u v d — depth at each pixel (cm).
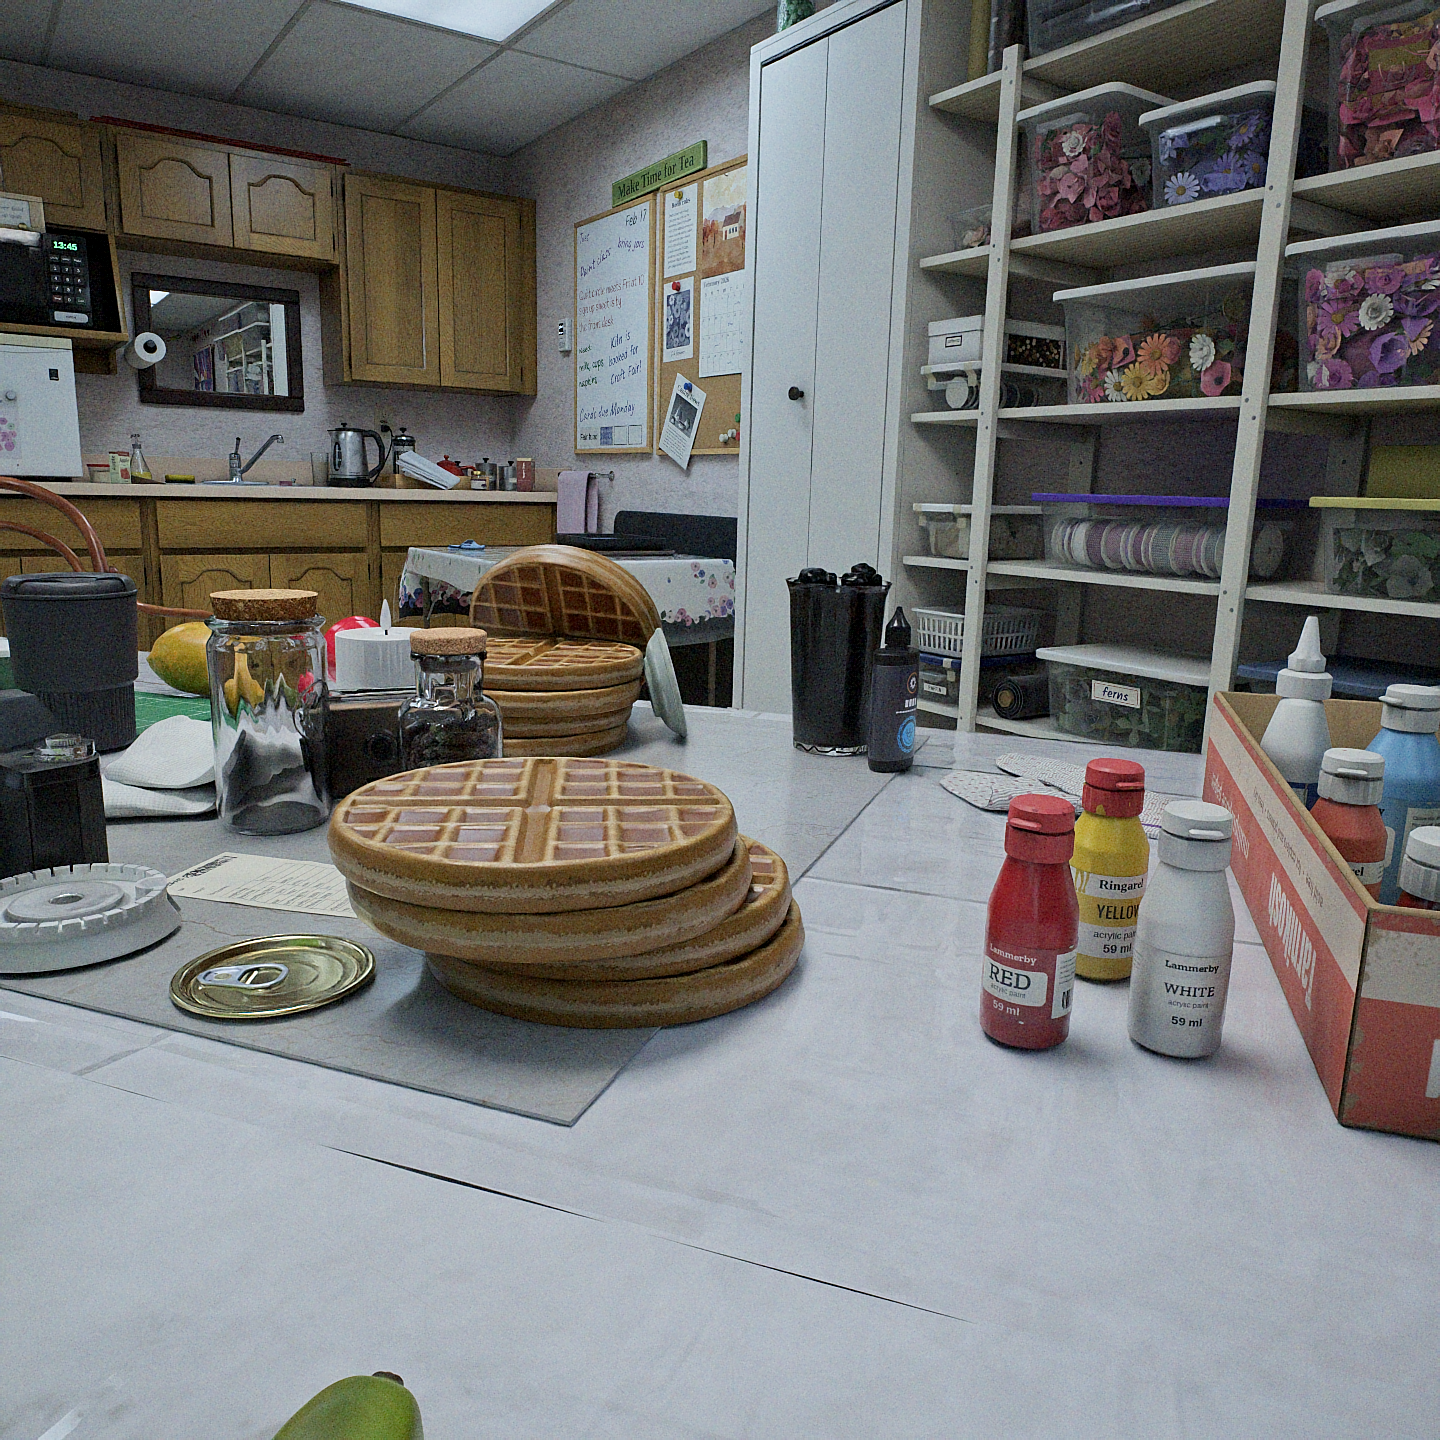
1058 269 237.8
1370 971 38.4
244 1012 44.5
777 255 286.7
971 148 253.4
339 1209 33.8
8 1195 34.1
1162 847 43.7
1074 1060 43.9
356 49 369.3
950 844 70.5
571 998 44.6
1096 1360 28.4
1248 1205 35.2
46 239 365.3
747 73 344.3
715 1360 28.4
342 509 416.2
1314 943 45.1
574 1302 30.2
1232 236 211.1
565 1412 26.7
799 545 290.0
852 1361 28.4
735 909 47.2
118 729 87.6
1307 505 206.7
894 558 262.4
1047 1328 29.6
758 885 50.7
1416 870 39.3
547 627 102.3
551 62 376.2
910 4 241.3
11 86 388.1
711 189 362.1
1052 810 42.8
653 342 401.5
